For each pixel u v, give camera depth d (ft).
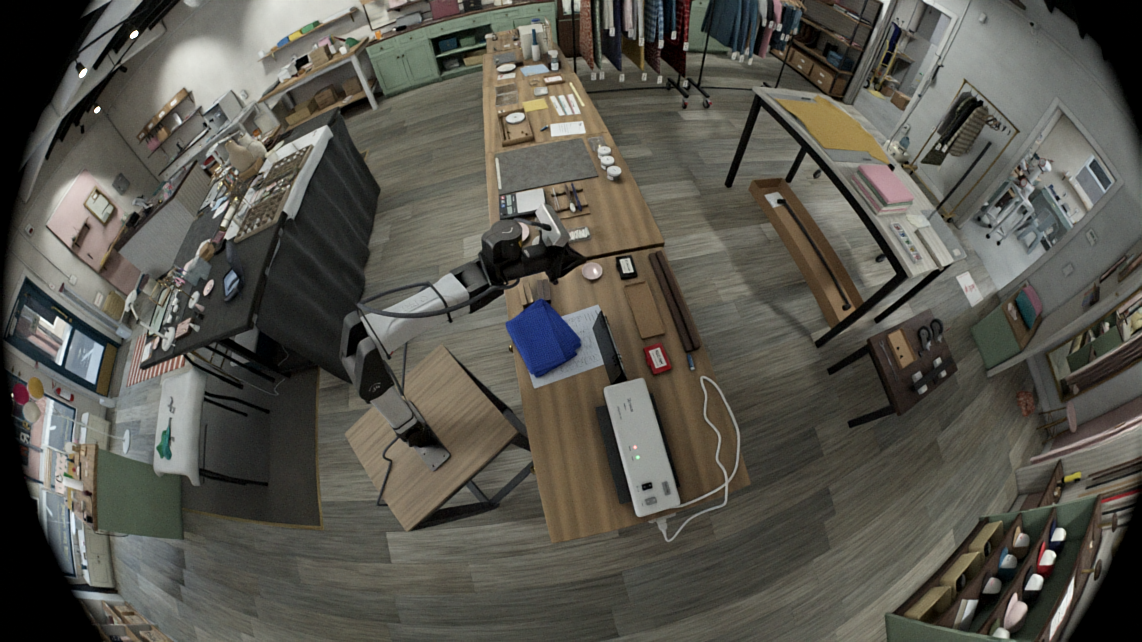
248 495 4.395
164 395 3.029
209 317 3.153
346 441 5.195
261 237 3.825
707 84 11.031
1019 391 4.619
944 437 4.663
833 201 7.945
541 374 2.750
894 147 9.031
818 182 8.314
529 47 5.664
